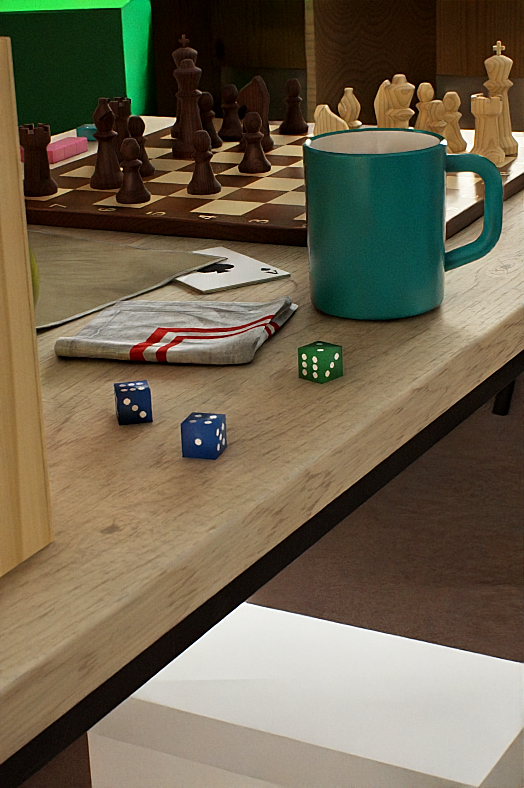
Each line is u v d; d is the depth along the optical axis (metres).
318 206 0.926
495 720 1.425
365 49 3.124
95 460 0.749
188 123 1.336
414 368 0.854
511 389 2.924
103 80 2.651
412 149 0.966
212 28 3.656
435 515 2.535
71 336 0.931
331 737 1.410
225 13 3.628
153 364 0.877
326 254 0.931
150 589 0.630
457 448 2.794
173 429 0.783
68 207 1.185
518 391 3.054
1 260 0.612
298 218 1.125
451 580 2.318
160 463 0.742
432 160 0.912
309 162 0.924
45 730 0.648
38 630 0.593
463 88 3.482
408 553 2.408
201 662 1.544
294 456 0.744
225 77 3.757
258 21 3.594
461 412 0.993
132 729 1.500
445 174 0.931
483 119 1.266
